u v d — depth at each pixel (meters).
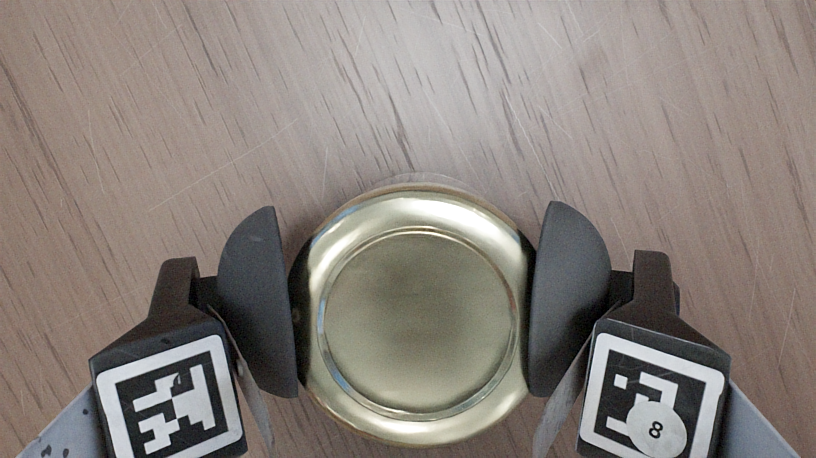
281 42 0.171
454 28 0.169
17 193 0.179
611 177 0.174
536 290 0.109
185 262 0.121
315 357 0.120
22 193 0.179
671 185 0.174
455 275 0.118
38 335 0.185
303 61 0.171
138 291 0.182
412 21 0.169
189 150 0.176
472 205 0.116
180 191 0.178
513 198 0.175
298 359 0.121
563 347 0.111
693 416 0.088
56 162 0.177
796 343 0.180
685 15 0.167
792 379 0.181
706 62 0.169
